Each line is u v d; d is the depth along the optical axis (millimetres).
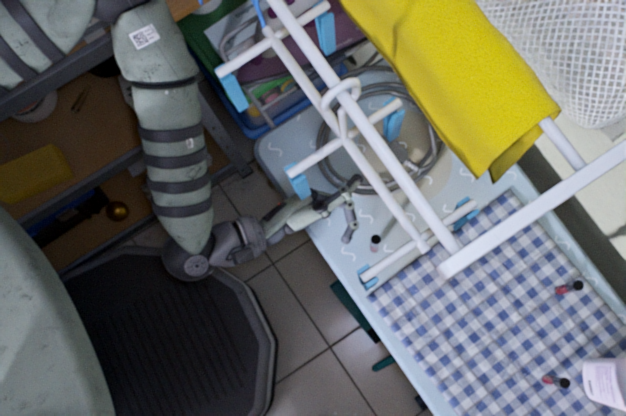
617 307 1035
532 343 1025
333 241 1053
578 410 1010
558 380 931
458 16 396
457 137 454
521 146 479
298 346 1898
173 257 897
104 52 1052
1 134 1424
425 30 408
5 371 851
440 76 414
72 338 873
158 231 1950
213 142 1845
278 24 974
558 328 1029
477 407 1011
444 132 472
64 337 861
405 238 1053
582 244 1175
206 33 1467
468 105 408
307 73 1772
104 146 1419
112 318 1650
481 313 1033
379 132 1079
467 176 1068
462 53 398
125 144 1420
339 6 1038
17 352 855
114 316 1652
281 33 496
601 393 938
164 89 784
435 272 1042
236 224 942
